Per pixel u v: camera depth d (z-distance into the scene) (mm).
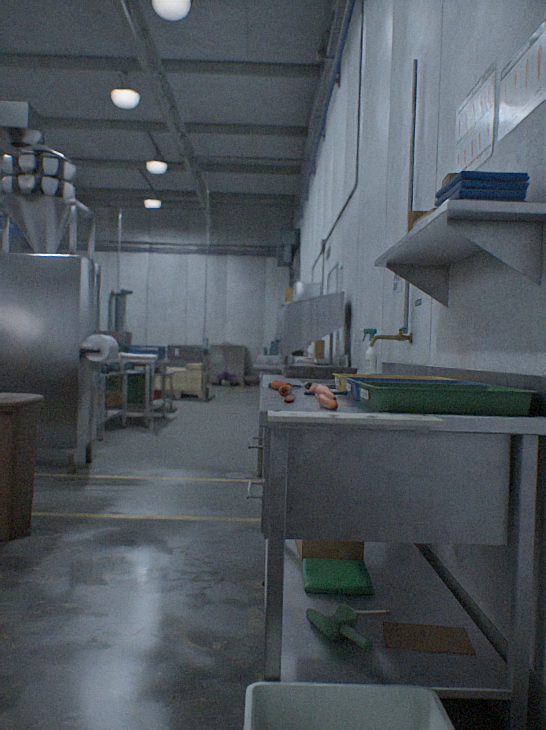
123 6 7197
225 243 19725
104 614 2511
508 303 1892
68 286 5171
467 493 1614
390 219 3784
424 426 1539
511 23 1937
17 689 1948
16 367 5183
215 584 2867
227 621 2481
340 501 1611
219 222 19706
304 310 5377
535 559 1654
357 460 1609
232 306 19778
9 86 11321
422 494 1613
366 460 1609
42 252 5582
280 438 1560
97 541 3444
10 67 10540
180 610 2571
